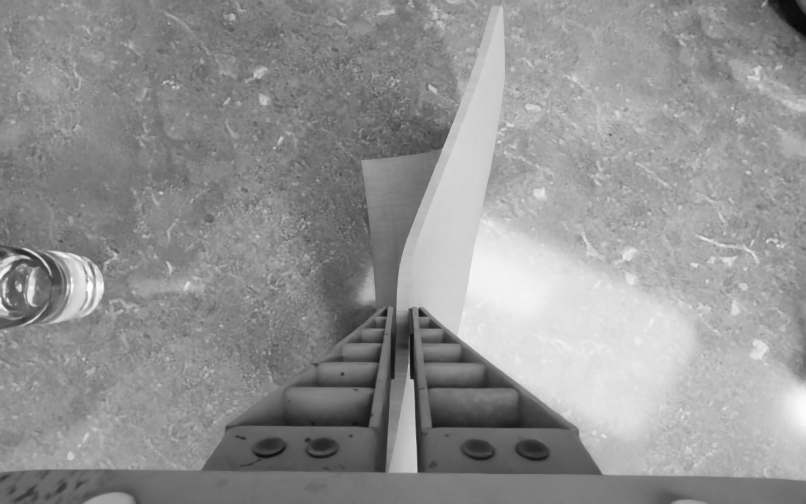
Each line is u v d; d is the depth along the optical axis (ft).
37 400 1.098
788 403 1.087
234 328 1.110
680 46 1.168
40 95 1.167
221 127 1.156
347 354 0.377
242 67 1.170
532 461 0.204
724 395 1.089
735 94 1.156
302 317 1.112
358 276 1.120
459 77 1.164
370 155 1.147
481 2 1.182
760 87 1.157
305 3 1.185
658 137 1.147
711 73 1.161
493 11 0.696
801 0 1.095
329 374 0.330
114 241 1.131
